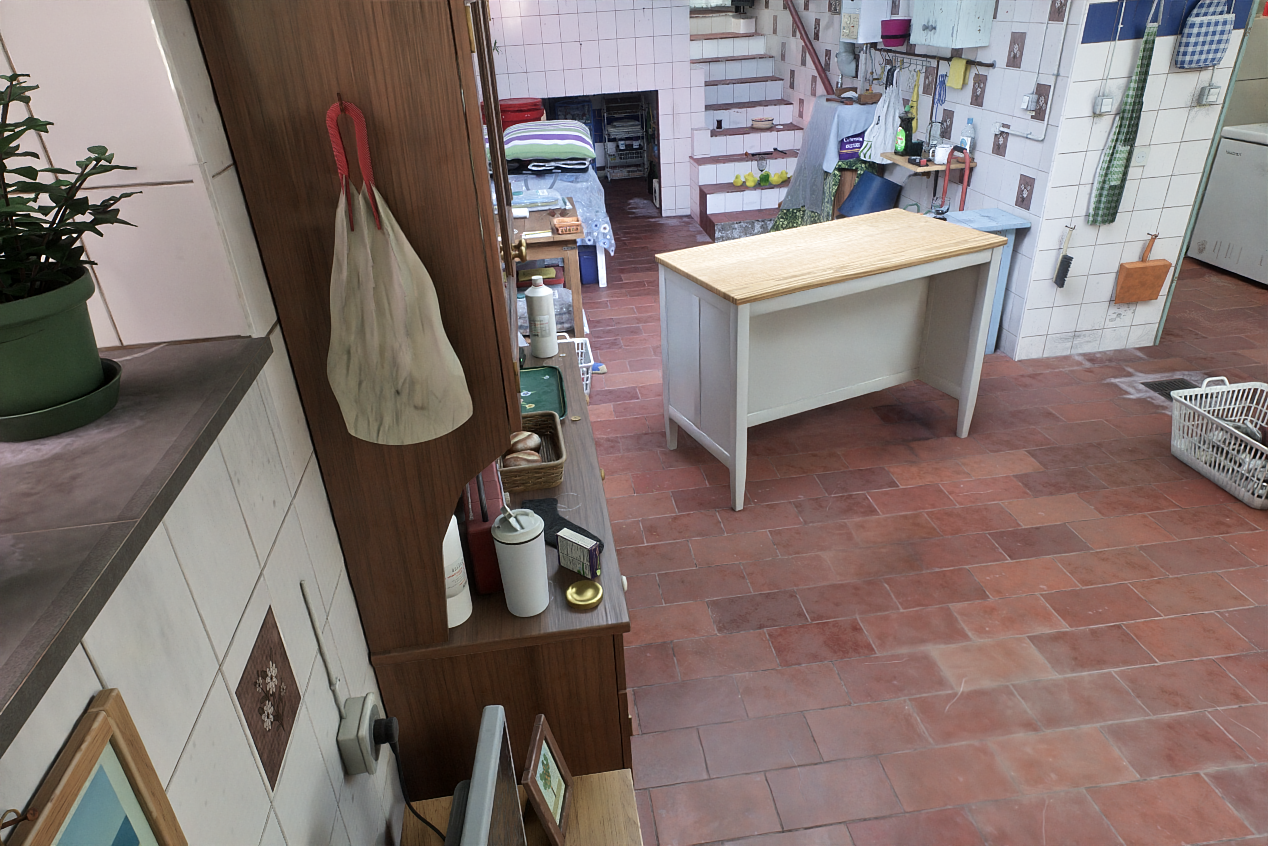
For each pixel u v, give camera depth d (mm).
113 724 595
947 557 2917
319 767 1077
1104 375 4122
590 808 1375
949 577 2821
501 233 1668
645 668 2518
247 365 926
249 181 1014
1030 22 3928
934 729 2264
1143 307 4286
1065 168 3877
